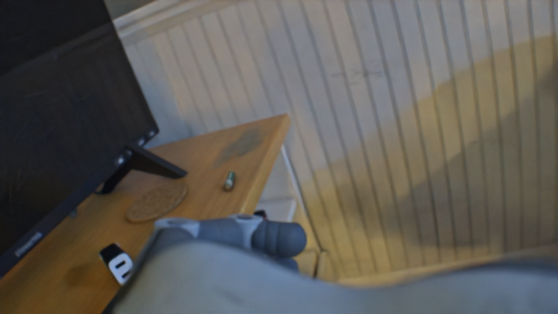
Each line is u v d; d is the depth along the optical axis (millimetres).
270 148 617
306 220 840
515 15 624
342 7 683
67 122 502
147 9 734
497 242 843
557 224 792
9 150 405
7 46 424
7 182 395
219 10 727
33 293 426
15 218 395
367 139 791
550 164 733
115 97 613
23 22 452
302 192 881
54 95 487
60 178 472
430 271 909
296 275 56
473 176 781
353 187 850
